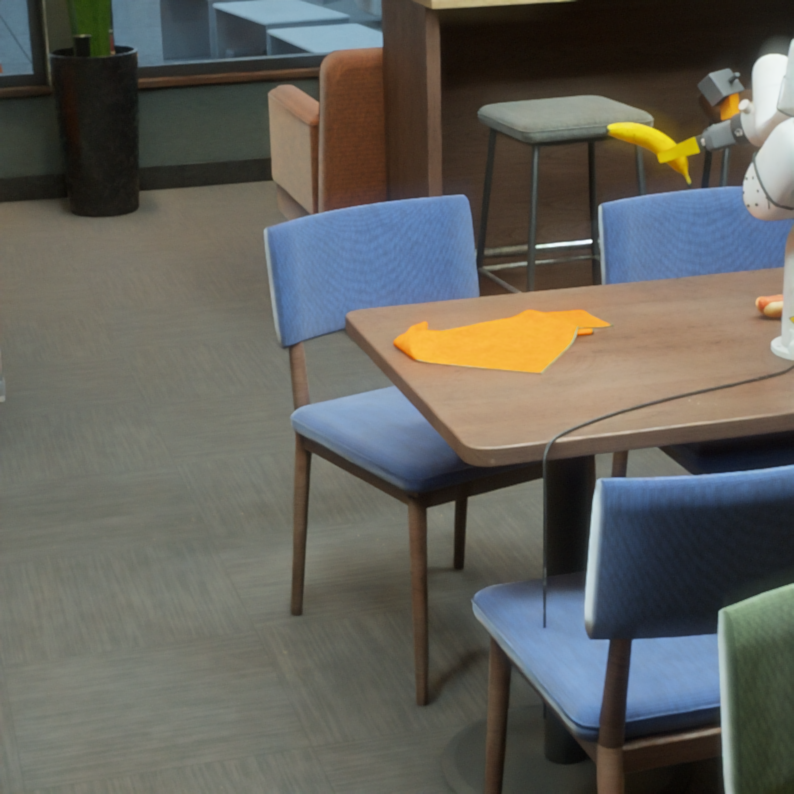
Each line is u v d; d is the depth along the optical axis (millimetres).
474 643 3742
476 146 5769
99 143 7257
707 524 2332
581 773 3212
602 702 2467
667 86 5877
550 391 2869
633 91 5851
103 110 7214
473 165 5785
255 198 7619
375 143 5813
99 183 7313
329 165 5815
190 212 7410
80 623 3875
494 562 4116
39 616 3912
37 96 7586
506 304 3331
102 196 7333
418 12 5234
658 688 2538
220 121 7813
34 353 5674
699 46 5865
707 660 2605
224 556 4184
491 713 2908
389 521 4352
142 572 4112
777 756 1999
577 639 2677
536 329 3152
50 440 4935
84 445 4892
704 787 3200
